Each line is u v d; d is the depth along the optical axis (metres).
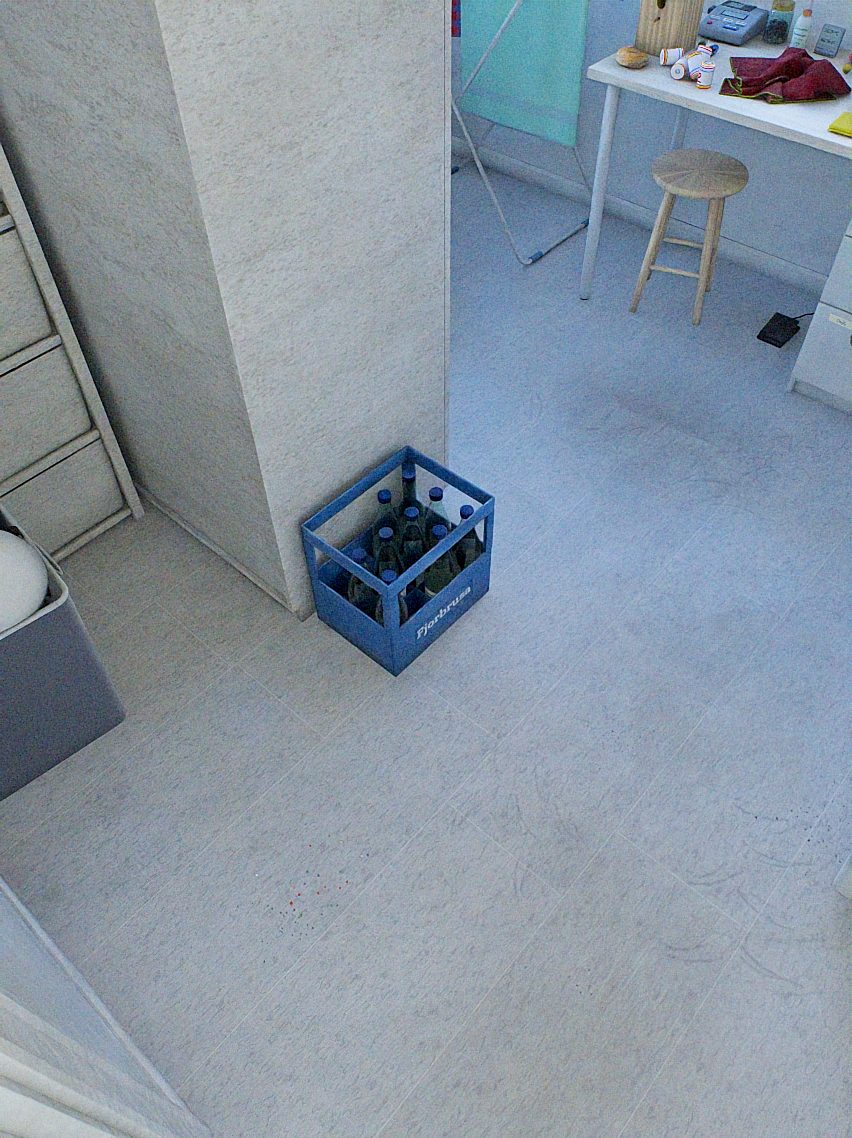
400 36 1.414
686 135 3.011
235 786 1.852
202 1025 1.553
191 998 1.583
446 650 2.073
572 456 2.506
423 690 2.001
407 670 2.037
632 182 3.260
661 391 2.691
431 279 1.813
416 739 1.919
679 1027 1.541
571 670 2.031
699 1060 1.507
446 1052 1.521
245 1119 1.460
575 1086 1.484
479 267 3.166
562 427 2.588
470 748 1.903
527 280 3.106
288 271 1.493
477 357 2.816
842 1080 1.485
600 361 2.794
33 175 1.648
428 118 1.561
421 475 2.203
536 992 1.581
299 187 1.416
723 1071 1.496
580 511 2.363
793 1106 1.461
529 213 3.415
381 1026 1.549
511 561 2.251
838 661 2.037
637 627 2.109
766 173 2.901
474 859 1.743
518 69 2.794
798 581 2.195
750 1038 1.528
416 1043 1.530
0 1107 0.644
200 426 1.818
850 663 2.033
